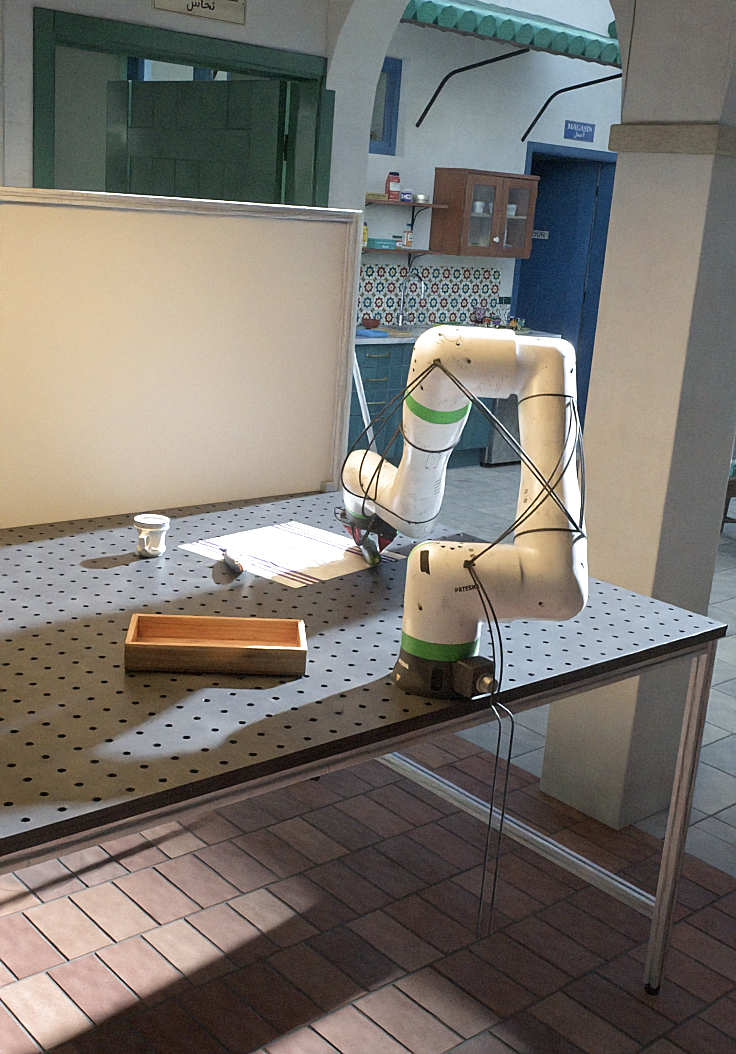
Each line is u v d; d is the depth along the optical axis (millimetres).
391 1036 2565
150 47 3610
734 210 3125
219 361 3114
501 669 1969
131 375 2956
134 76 5100
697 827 3555
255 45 3845
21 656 2090
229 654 2068
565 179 9576
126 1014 2566
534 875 3228
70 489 2924
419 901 3067
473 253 8090
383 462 2529
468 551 2034
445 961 2830
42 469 2863
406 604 2061
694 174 3057
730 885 3253
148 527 2673
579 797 3587
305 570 2691
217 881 3086
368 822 3437
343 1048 2514
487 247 8163
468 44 8013
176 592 2481
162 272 2943
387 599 2549
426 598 2019
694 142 3024
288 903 3014
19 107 3405
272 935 2879
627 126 3166
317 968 2768
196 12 3687
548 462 2104
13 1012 2546
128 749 1777
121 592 2455
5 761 1712
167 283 2959
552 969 2831
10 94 3379
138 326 2936
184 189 4529
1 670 2024
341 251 3284
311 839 3323
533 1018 2653
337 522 3115
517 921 3017
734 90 2985
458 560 2017
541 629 2431
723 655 5006
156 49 3635
